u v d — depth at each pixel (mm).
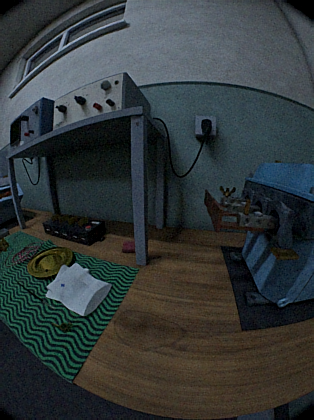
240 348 138
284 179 178
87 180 674
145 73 425
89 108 283
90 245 469
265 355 108
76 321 194
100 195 683
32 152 453
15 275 263
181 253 434
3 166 821
